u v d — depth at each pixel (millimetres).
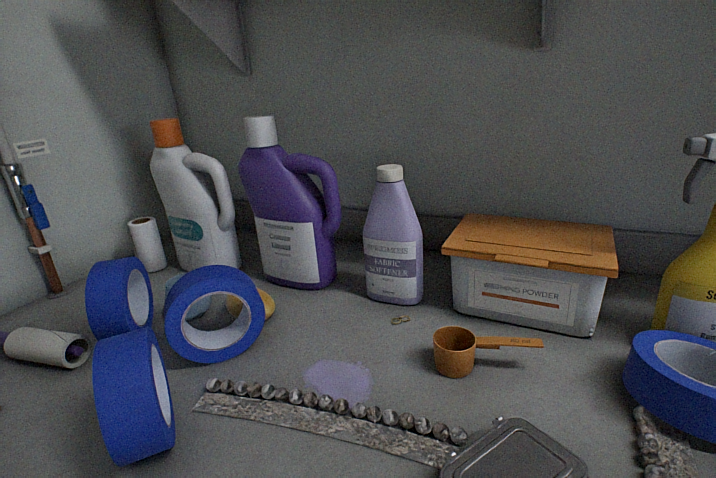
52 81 711
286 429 411
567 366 468
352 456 377
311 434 403
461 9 637
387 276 600
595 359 475
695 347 421
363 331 558
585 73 600
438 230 769
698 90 554
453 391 444
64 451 405
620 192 636
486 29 632
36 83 689
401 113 735
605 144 622
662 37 550
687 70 552
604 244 511
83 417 445
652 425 369
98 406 332
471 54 654
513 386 444
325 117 800
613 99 597
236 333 529
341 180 836
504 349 503
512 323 547
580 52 594
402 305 613
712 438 349
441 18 653
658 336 431
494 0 614
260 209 656
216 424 423
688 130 574
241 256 828
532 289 512
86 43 756
